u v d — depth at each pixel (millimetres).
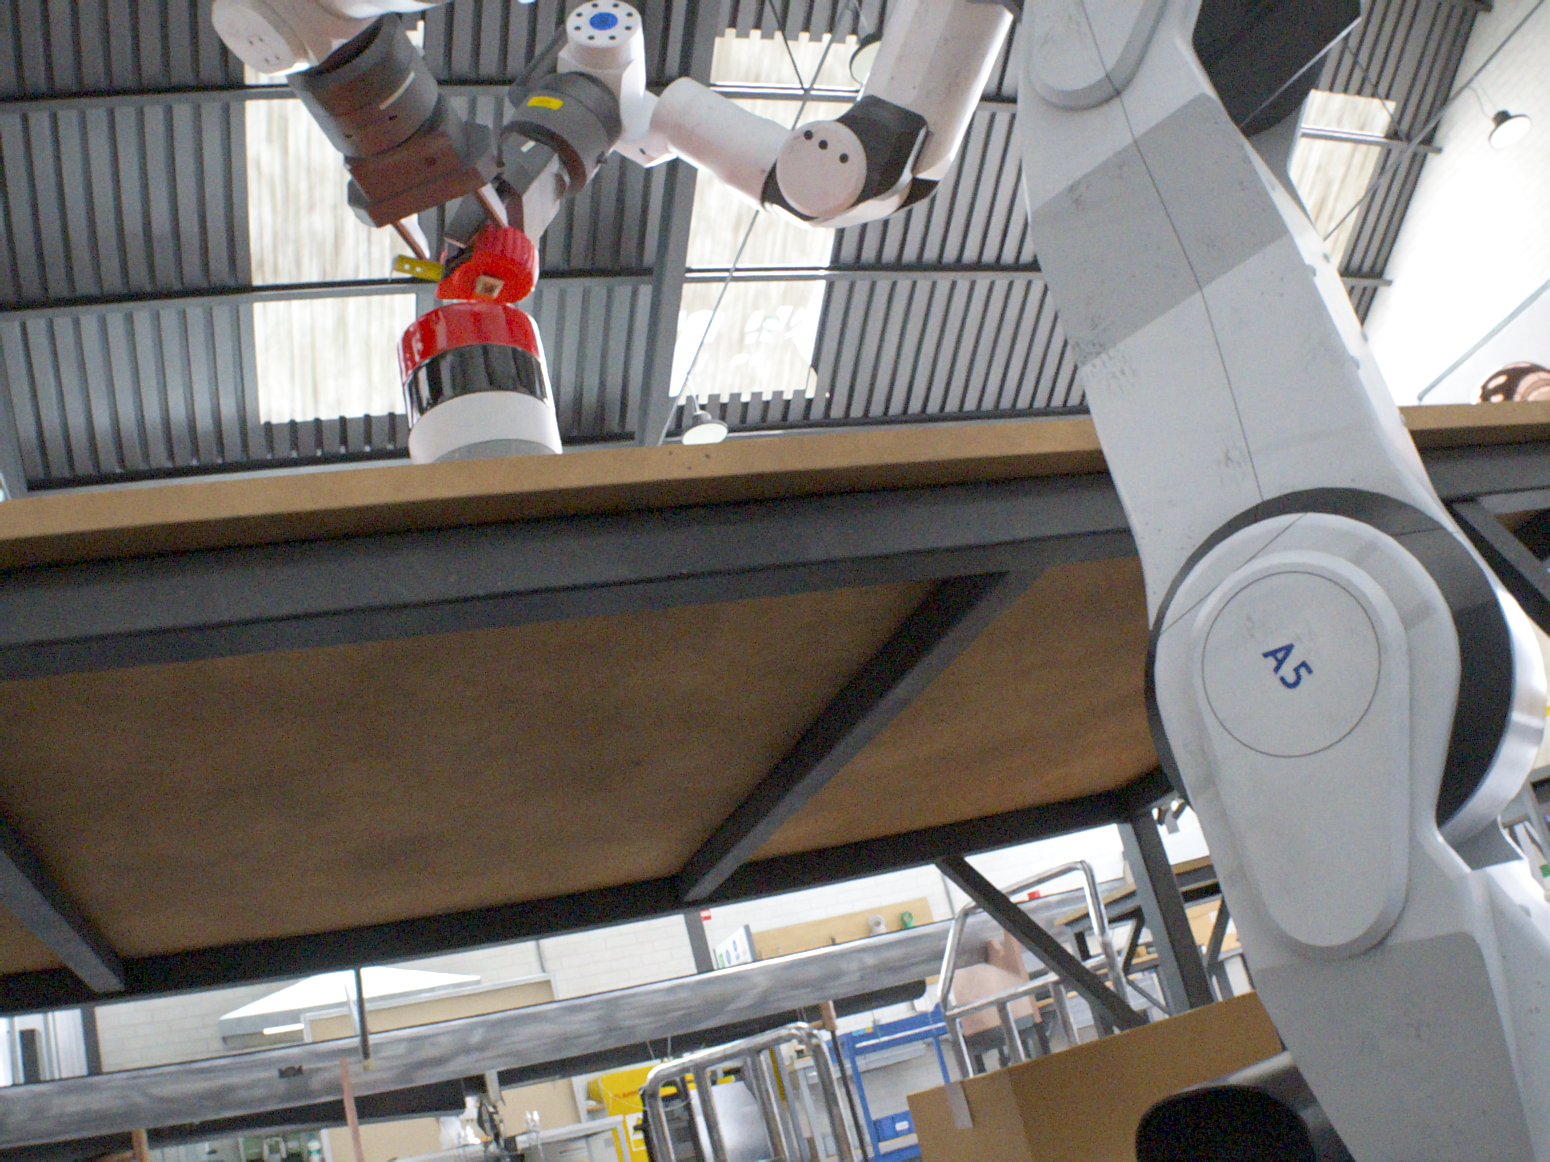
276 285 8220
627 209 8795
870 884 10384
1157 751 512
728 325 9641
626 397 9735
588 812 1445
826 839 1898
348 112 862
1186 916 2068
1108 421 560
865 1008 5805
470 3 7578
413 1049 4406
